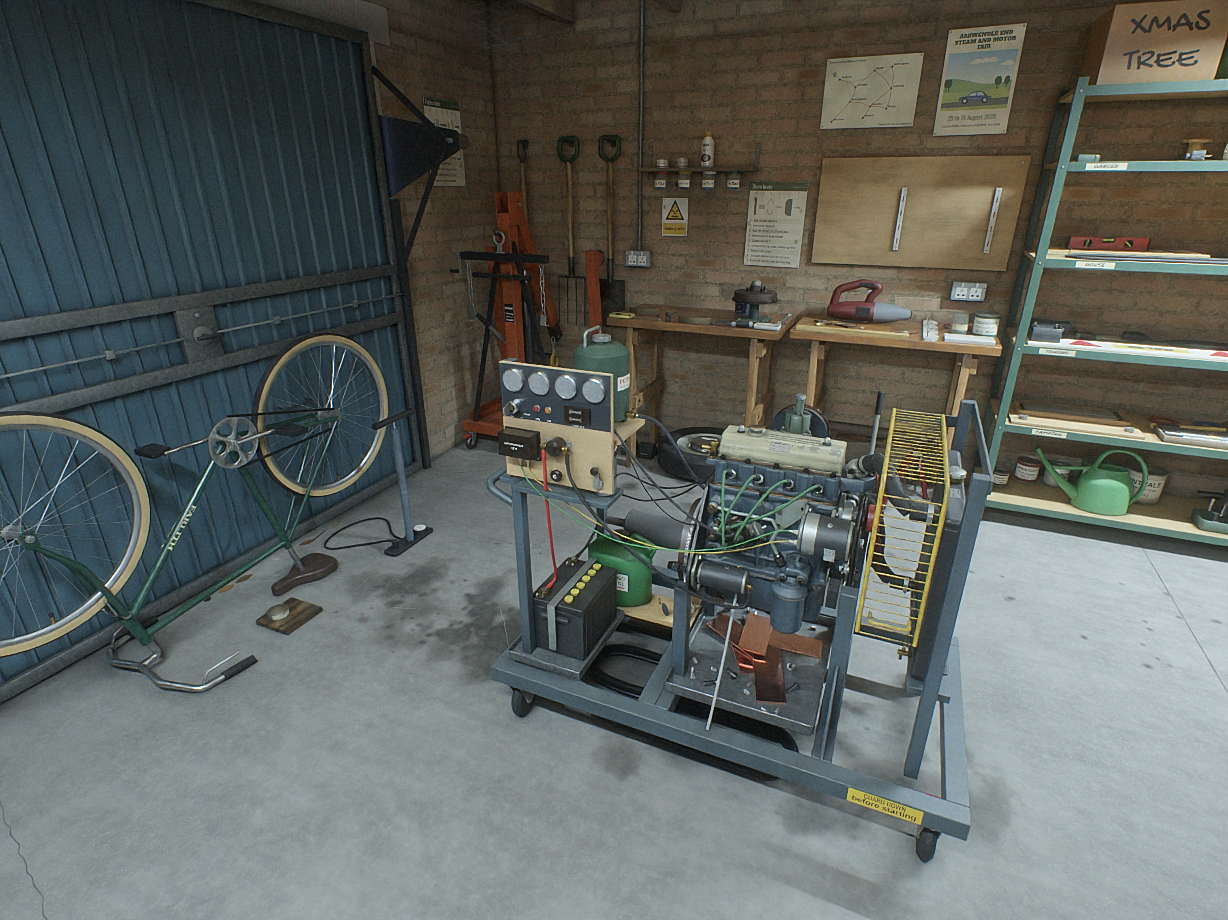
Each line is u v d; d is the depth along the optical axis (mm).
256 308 2608
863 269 3320
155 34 2123
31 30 1835
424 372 3621
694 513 1756
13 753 1832
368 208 3053
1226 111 2581
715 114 3347
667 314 3287
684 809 1672
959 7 2802
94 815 1653
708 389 3898
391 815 1655
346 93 2840
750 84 3233
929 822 1447
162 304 2245
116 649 2244
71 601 2158
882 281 3304
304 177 2701
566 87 3607
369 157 3011
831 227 3295
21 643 1770
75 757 1820
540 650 1920
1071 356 2716
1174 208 2748
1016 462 3347
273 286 2626
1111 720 1951
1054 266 2630
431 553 2832
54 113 1913
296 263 2744
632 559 2040
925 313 3276
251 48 2422
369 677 2119
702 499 1697
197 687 2039
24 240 1895
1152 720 1951
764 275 3531
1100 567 2734
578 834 1607
